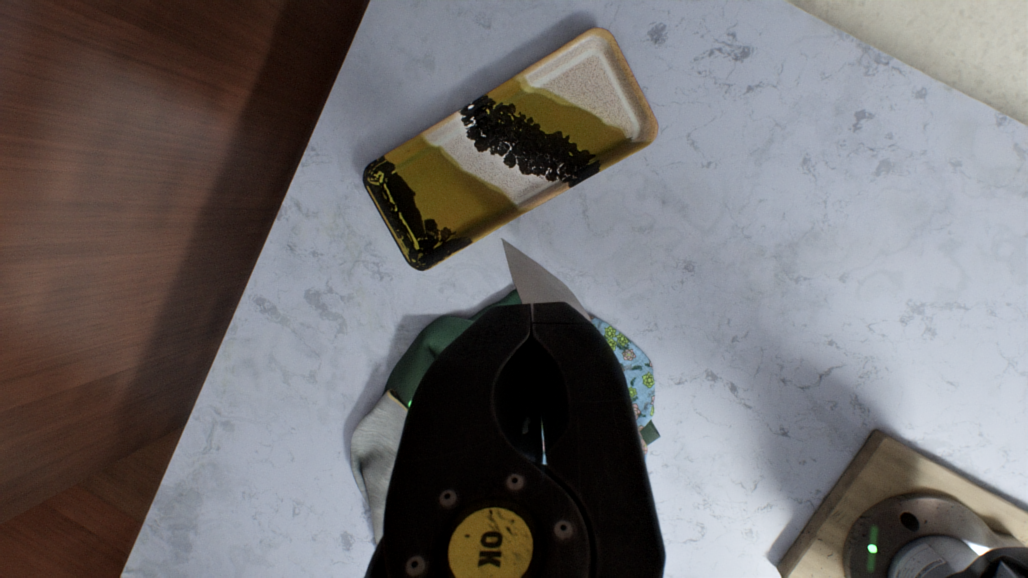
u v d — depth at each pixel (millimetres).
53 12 329
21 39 321
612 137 390
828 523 401
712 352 410
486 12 394
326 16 579
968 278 381
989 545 367
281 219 436
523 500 117
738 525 427
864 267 388
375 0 402
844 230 386
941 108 368
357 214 427
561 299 305
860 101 373
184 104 462
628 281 410
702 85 384
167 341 621
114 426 612
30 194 376
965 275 381
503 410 160
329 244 434
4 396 447
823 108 377
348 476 461
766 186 388
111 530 1469
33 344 447
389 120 414
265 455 468
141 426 664
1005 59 476
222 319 710
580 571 103
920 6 478
